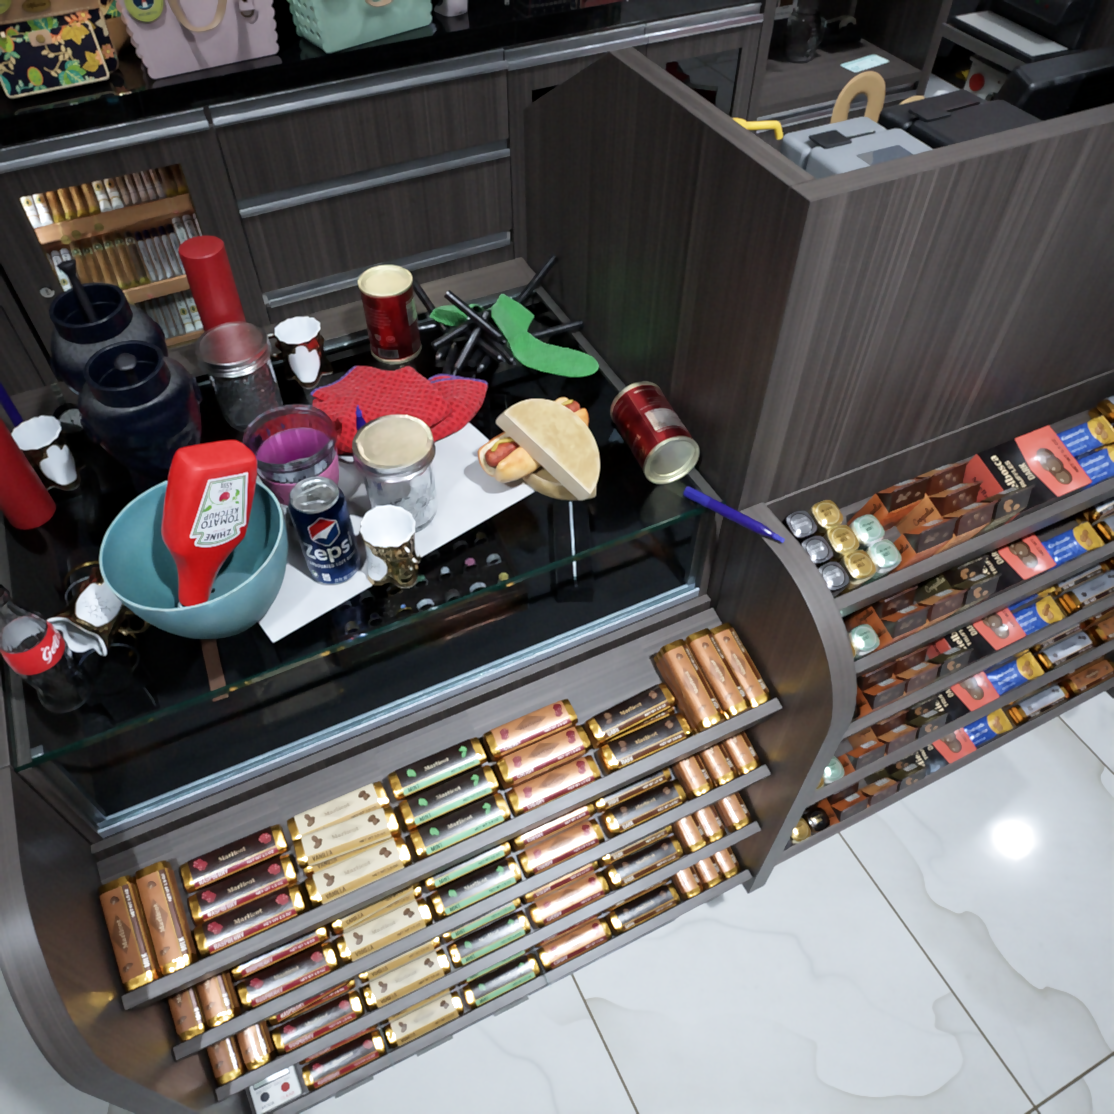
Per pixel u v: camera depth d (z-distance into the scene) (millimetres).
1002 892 1719
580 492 1036
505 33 2102
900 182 797
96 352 878
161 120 1908
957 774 1880
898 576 1081
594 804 1215
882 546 1057
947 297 953
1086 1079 1510
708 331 991
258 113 1968
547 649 1147
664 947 1658
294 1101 1230
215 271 1071
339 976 1064
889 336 956
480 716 1120
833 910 1699
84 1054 791
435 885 1123
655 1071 1525
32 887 800
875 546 1056
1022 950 1648
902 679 1254
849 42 2865
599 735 1093
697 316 1002
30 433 1076
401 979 1192
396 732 1096
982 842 1784
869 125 1030
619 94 989
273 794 1051
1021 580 1232
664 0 2217
